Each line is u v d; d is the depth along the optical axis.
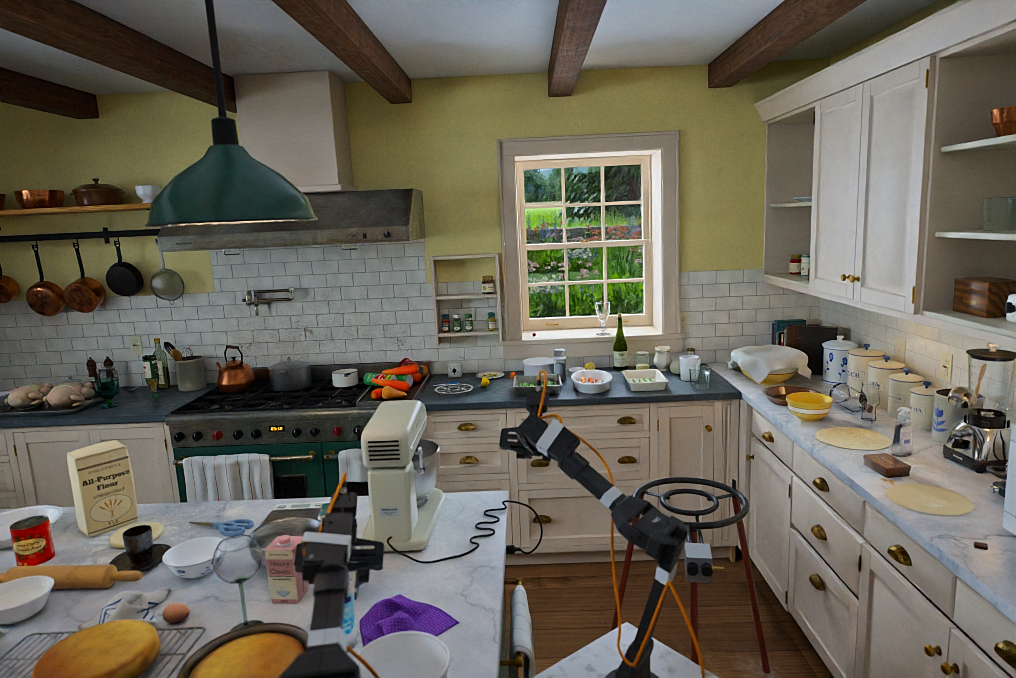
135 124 3.603
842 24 2.853
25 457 3.300
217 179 1.319
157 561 1.752
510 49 3.020
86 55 2.328
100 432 3.272
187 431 3.227
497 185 3.636
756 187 3.620
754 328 3.760
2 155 3.643
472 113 3.570
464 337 3.792
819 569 2.429
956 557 1.616
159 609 1.548
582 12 2.094
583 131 3.579
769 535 2.937
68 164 3.647
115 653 1.290
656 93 3.539
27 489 3.331
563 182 3.949
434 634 1.402
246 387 3.594
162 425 3.261
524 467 3.275
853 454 2.311
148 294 3.771
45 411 3.293
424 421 1.966
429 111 3.571
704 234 3.669
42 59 2.832
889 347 3.016
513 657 1.534
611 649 1.548
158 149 3.626
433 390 3.458
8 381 3.875
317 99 3.280
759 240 3.671
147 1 2.190
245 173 1.349
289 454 3.241
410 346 3.806
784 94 3.151
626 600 3.082
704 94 3.536
